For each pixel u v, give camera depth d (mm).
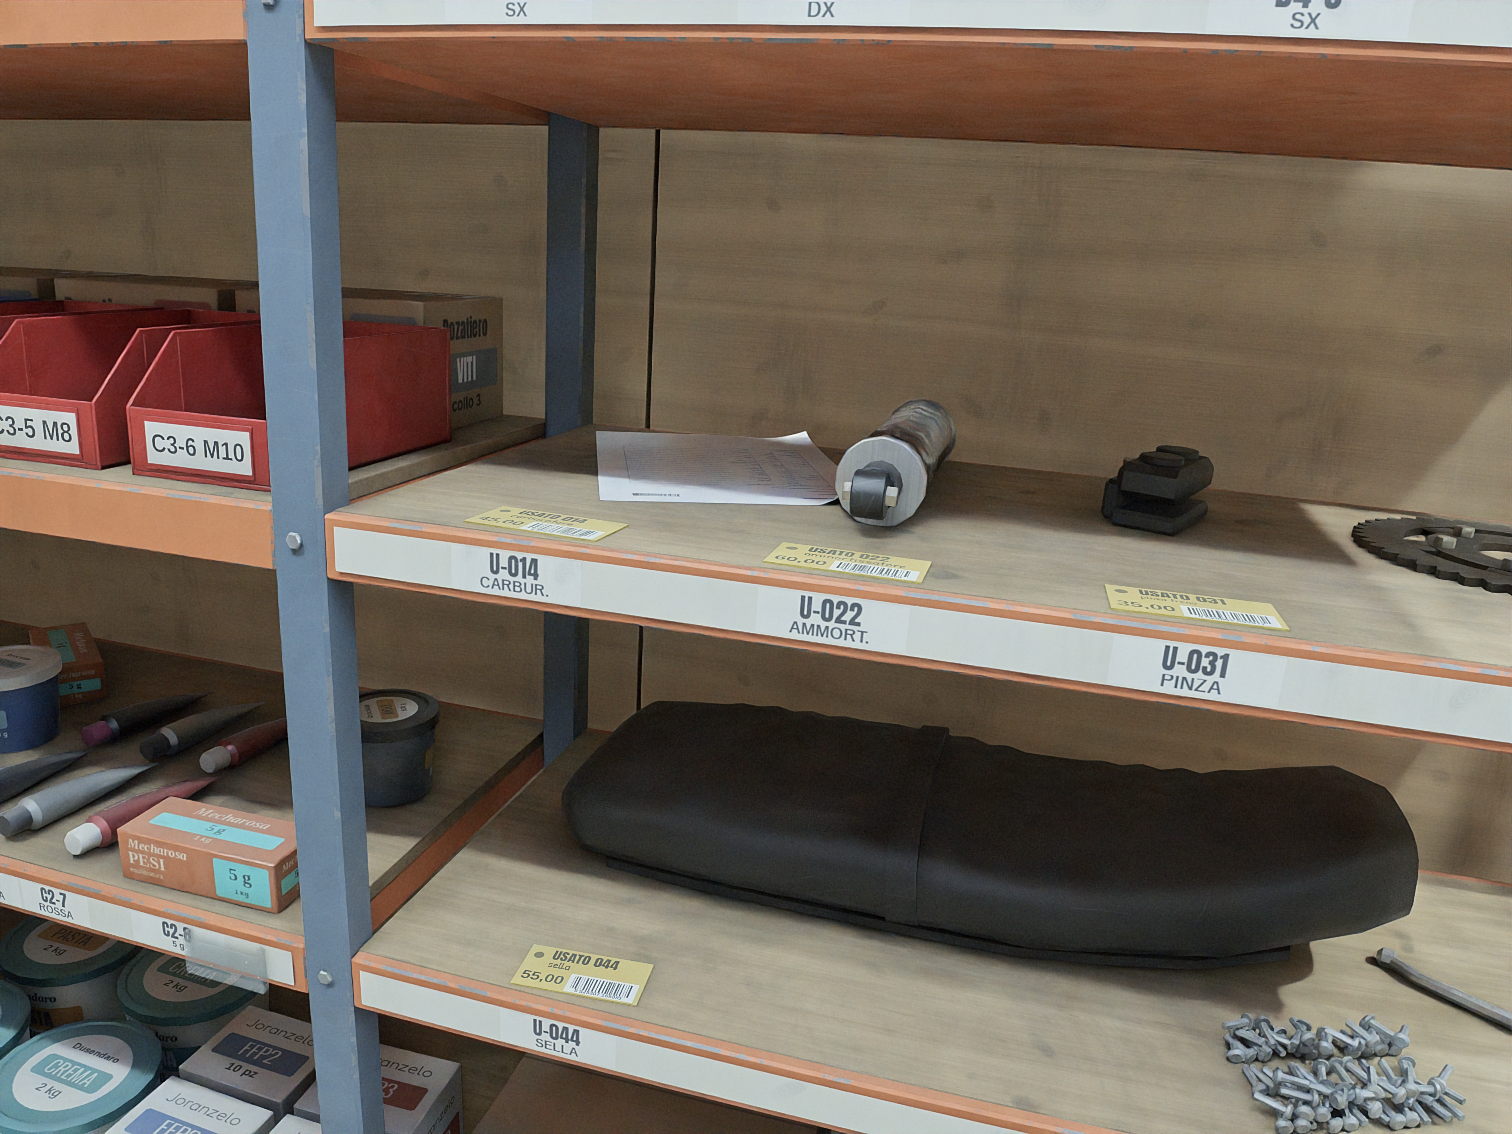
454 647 1301
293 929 832
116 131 1242
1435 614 635
